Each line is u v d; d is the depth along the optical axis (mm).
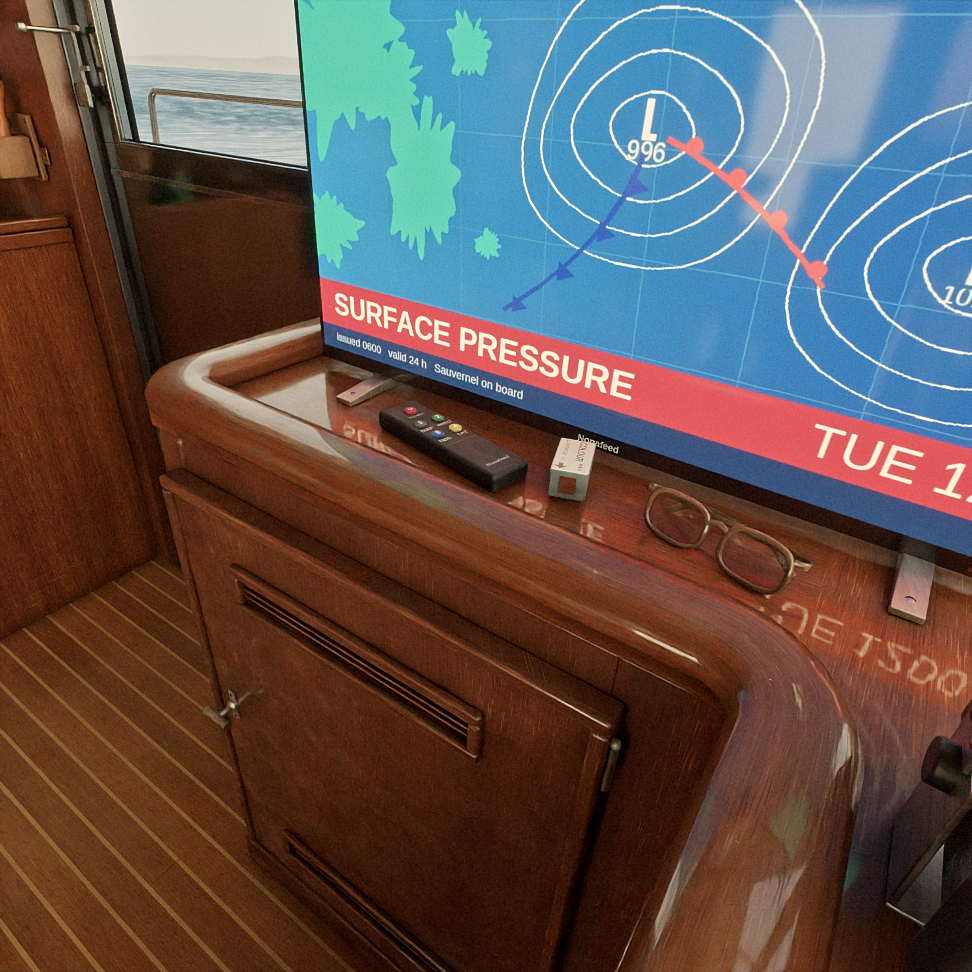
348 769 723
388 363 719
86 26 1183
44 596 1594
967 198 385
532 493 560
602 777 480
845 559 502
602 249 526
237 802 1231
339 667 620
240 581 670
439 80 545
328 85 611
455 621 518
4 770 1261
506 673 479
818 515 516
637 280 520
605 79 471
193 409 604
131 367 1517
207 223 1220
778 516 550
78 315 1439
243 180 1117
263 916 1067
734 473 541
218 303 1305
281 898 1092
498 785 559
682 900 256
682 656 383
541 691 465
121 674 1474
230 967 1004
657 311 521
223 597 722
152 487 1673
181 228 1272
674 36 436
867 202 414
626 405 572
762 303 474
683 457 562
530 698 483
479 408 671
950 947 211
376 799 713
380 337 709
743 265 471
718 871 264
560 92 493
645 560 488
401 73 562
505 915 653
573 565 430
